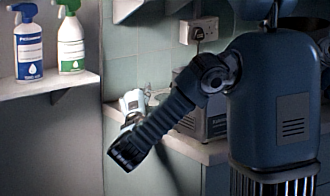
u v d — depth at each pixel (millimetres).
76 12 3116
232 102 2590
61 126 3198
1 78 2993
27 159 3151
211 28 3412
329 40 2668
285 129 2553
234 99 2566
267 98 2512
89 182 3331
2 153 3087
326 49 2652
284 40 2526
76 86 3193
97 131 3294
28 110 3104
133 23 3254
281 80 2519
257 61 2493
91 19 3159
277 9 2567
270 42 2507
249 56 2506
